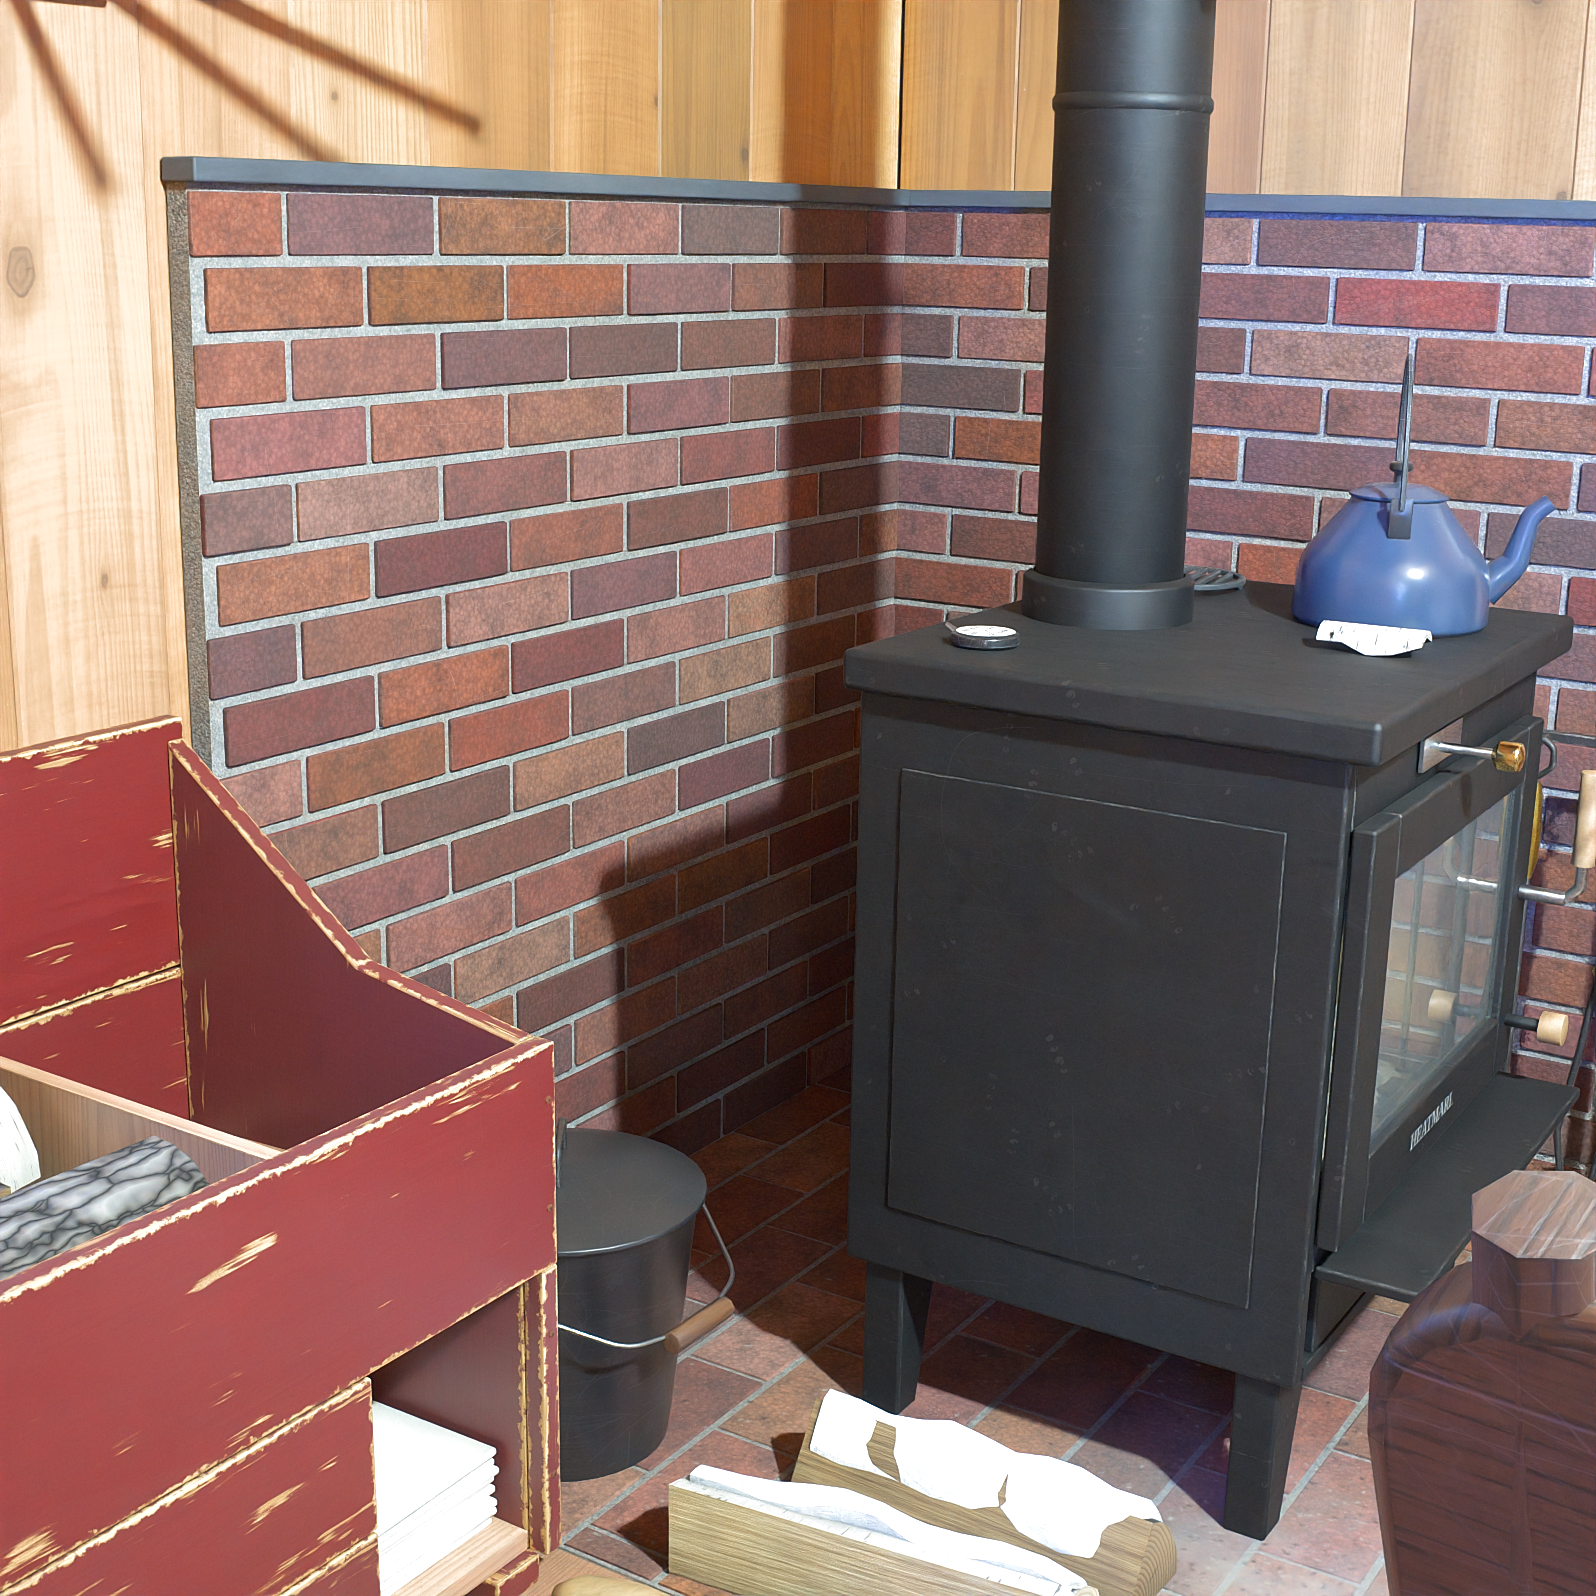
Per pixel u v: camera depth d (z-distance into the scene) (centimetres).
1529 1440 38.6
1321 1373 231.9
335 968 192.0
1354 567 214.4
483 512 229.6
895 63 291.3
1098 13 203.0
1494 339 255.0
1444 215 253.5
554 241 232.4
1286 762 183.4
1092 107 205.2
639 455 250.9
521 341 230.3
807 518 284.8
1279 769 183.9
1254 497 274.6
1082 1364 233.3
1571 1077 252.2
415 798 227.3
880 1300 220.0
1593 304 247.6
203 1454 154.0
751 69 263.9
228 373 196.9
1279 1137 190.9
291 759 211.9
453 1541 188.5
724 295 260.2
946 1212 211.6
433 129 218.9
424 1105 169.2
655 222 246.9
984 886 201.7
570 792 249.8
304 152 204.7
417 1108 168.5
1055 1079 201.7
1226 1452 216.4
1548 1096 233.3
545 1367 188.3
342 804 218.9
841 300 282.6
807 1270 254.1
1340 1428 221.6
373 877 223.5
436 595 226.1
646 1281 205.0
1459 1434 39.6
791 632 284.9
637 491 252.0
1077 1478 193.1
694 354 257.3
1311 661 201.3
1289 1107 189.8
